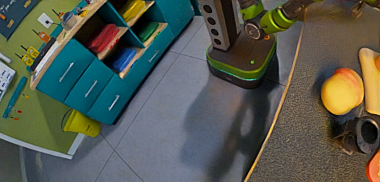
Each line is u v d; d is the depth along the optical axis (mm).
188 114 1240
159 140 1218
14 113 887
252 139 968
